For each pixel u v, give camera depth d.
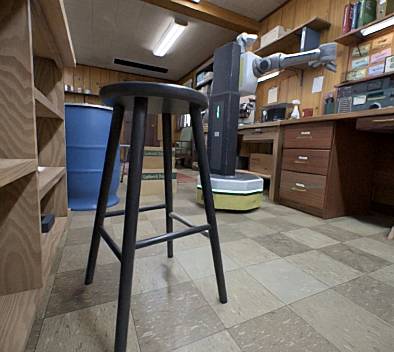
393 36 1.689
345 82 1.720
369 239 1.239
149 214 1.524
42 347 0.512
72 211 1.520
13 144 0.486
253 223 1.427
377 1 1.790
